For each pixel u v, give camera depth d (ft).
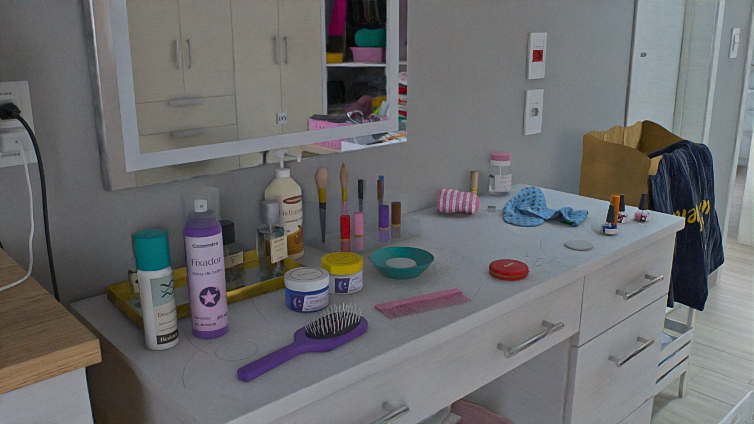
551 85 6.057
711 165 6.245
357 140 4.466
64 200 3.338
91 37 3.189
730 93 9.076
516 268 3.747
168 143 3.556
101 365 3.326
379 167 4.793
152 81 3.425
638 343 4.876
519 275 3.715
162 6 3.377
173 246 3.809
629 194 5.834
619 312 4.539
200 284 2.950
